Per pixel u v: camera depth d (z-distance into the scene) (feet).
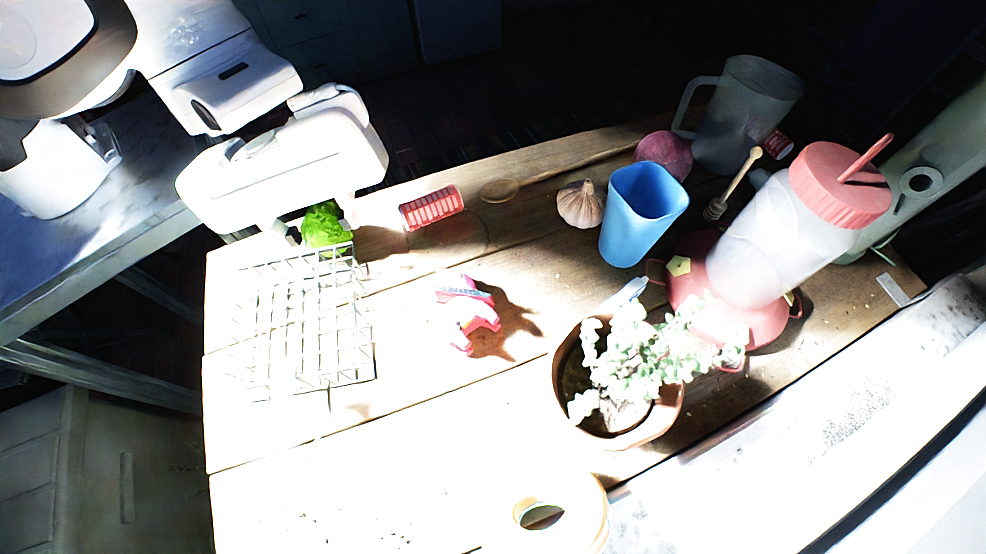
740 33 7.266
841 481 0.652
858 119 5.781
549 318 1.156
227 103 0.629
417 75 6.323
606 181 1.433
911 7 4.121
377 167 0.981
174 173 1.475
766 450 0.848
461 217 1.356
